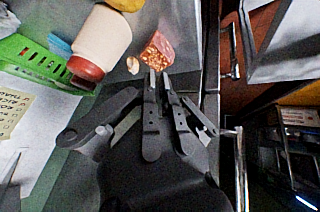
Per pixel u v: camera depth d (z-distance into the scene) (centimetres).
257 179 328.0
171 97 8.8
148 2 10.2
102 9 10.6
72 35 17.1
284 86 106.4
